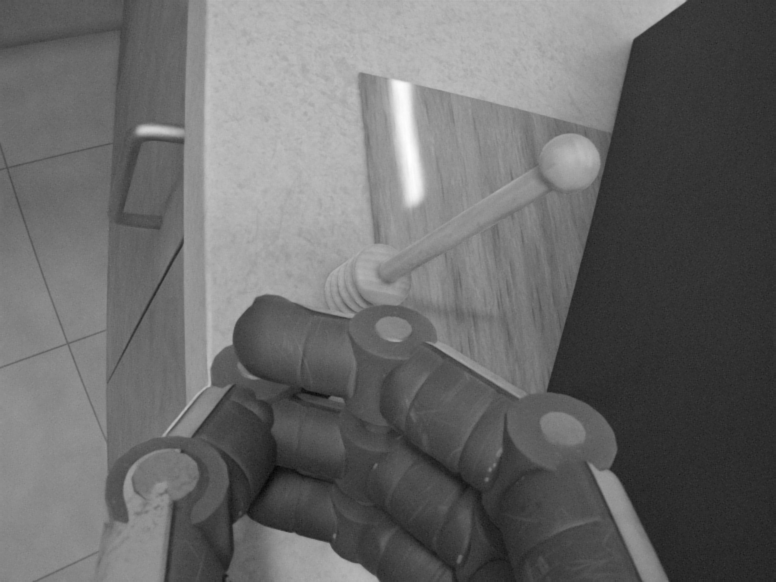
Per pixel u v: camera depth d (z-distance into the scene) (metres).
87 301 1.007
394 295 0.190
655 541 0.159
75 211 1.034
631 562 0.072
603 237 0.263
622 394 0.202
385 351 0.104
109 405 0.824
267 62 0.222
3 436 0.892
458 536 0.106
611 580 0.070
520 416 0.093
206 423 0.113
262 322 0.110
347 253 0.217
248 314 0.112
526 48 0.295
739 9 0.259
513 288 0.247
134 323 0.552
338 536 0.135
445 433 0.097
